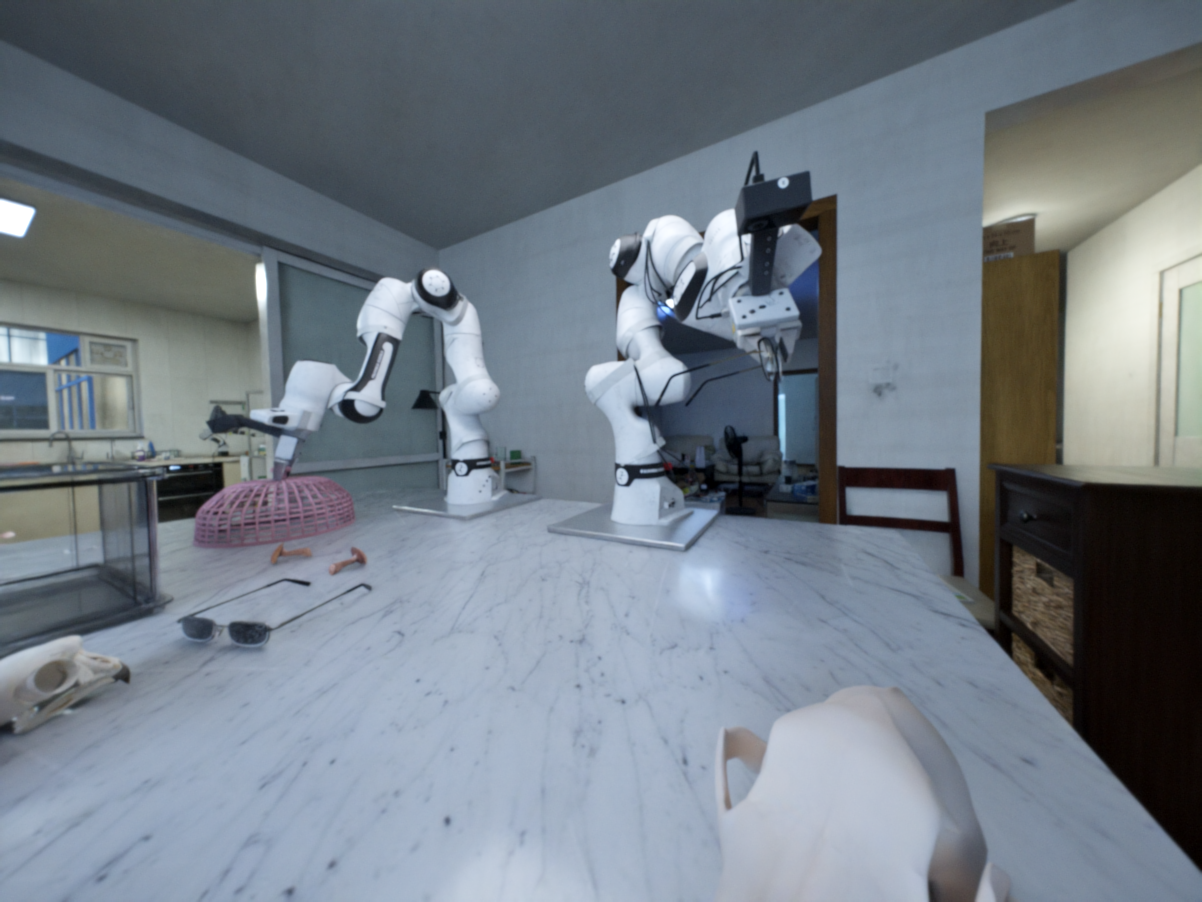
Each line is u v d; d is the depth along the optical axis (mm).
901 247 1629
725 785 171
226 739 288
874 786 133
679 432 7689
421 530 890
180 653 405
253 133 1875
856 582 548
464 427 1160
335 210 2418
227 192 1973
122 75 1575
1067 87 1394
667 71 1586
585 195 2391
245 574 631
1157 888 188
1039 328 1617
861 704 168
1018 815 222
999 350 1678
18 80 1466
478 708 313
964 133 1522
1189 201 2337
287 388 903
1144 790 659
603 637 415
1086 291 3170
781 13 1378
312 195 2307
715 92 1690
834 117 1732
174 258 3160
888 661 365
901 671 350
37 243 2898
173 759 272
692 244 730
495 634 426
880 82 1647
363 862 204
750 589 530
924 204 1588
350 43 1453
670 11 1362
